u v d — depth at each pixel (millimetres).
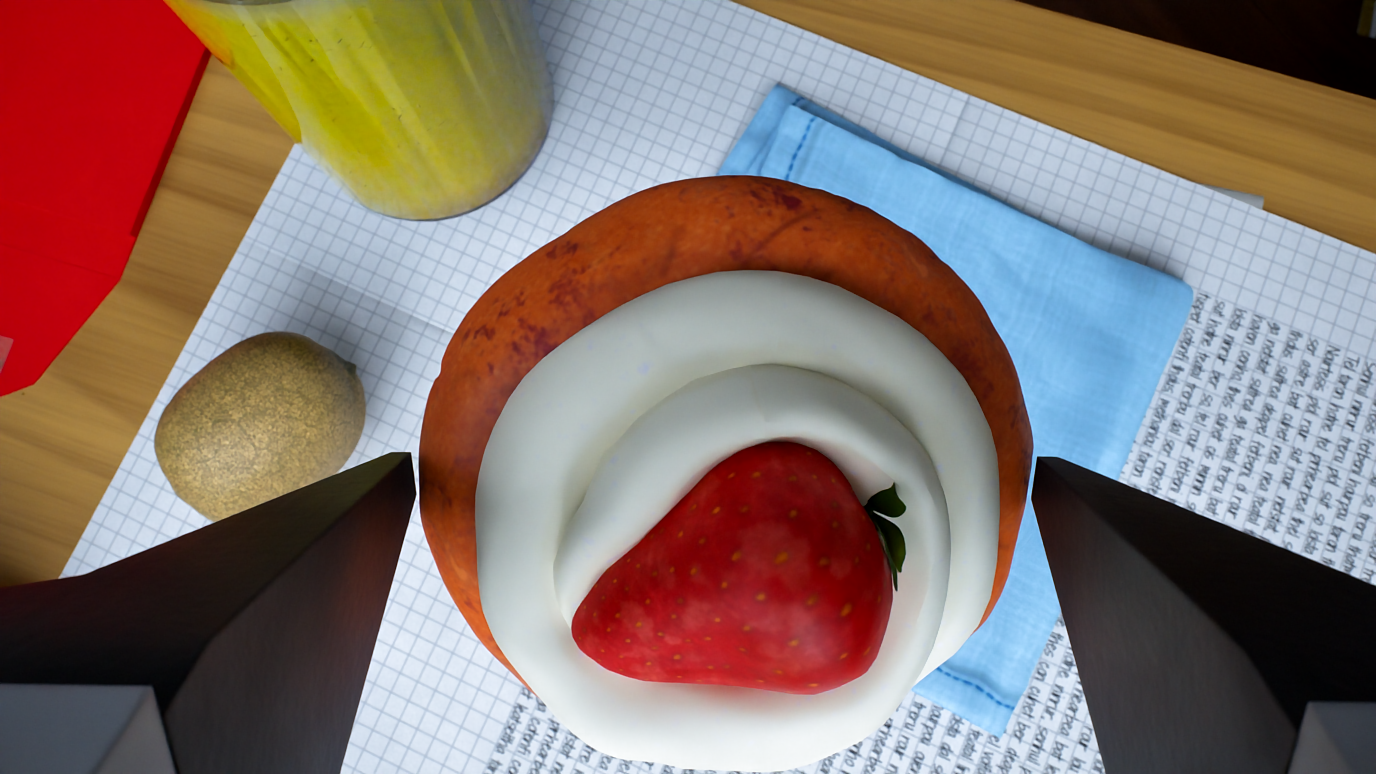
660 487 109
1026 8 315
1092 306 290
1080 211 302
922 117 309
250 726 90
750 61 315
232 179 314
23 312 307
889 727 276
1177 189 302
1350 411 288
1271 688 77
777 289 115
